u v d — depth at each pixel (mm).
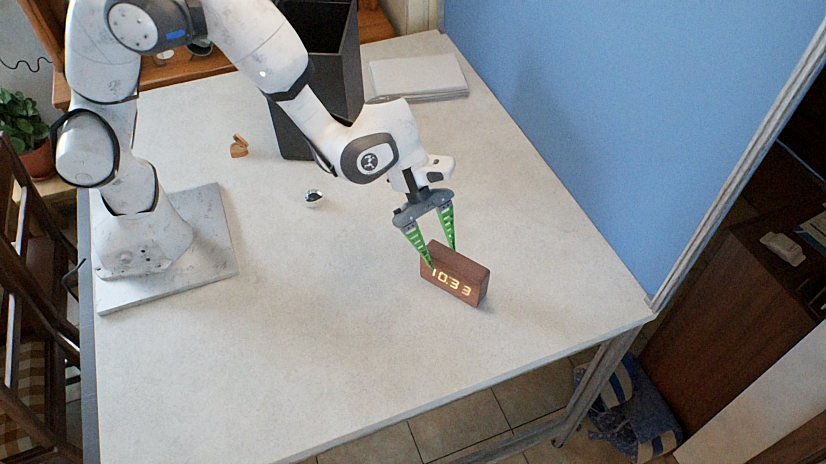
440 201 1117
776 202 2655
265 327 1165
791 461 1326
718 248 1495
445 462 1880
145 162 1119
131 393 1068
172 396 1066
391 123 987
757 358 1468
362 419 1046
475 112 1621
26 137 2036
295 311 1191
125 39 772
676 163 1027
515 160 1496
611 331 1177
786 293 1319
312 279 1243
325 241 1312
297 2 1393
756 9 782
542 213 1379
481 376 1104
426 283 1242
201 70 1825
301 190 1414
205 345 1136
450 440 1927
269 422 1039
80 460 1554
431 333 1163
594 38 1145
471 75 1735
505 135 1560
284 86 887
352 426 1037
